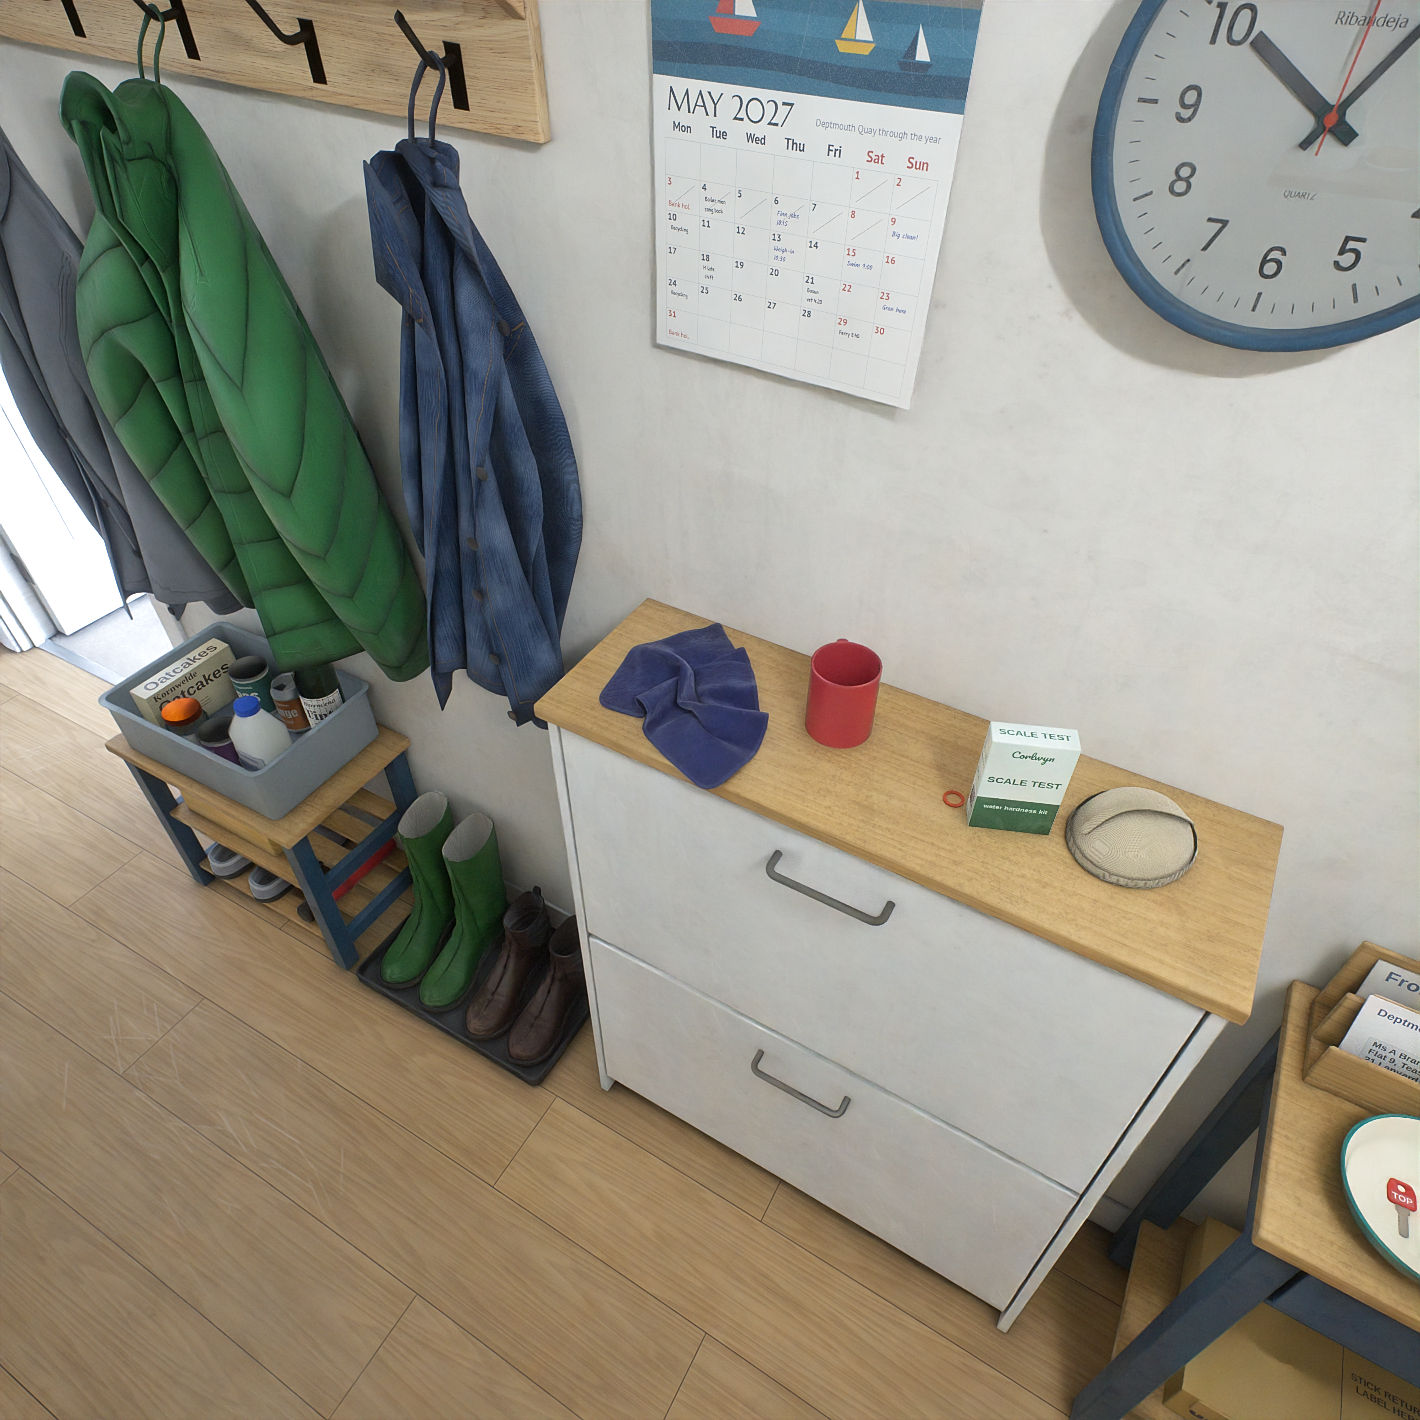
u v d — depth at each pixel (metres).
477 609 1.275
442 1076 1.887
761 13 0.827
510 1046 1.887
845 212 0.884
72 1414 1.507
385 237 0.995
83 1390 1.528
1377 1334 0.970
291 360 1.208
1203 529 0.901
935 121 0.806
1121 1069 1.035
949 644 1.126
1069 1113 1.131
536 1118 1.828
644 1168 1.763
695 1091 1.650
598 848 1.323
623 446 1.198
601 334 1.114
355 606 1.388
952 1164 1.345
